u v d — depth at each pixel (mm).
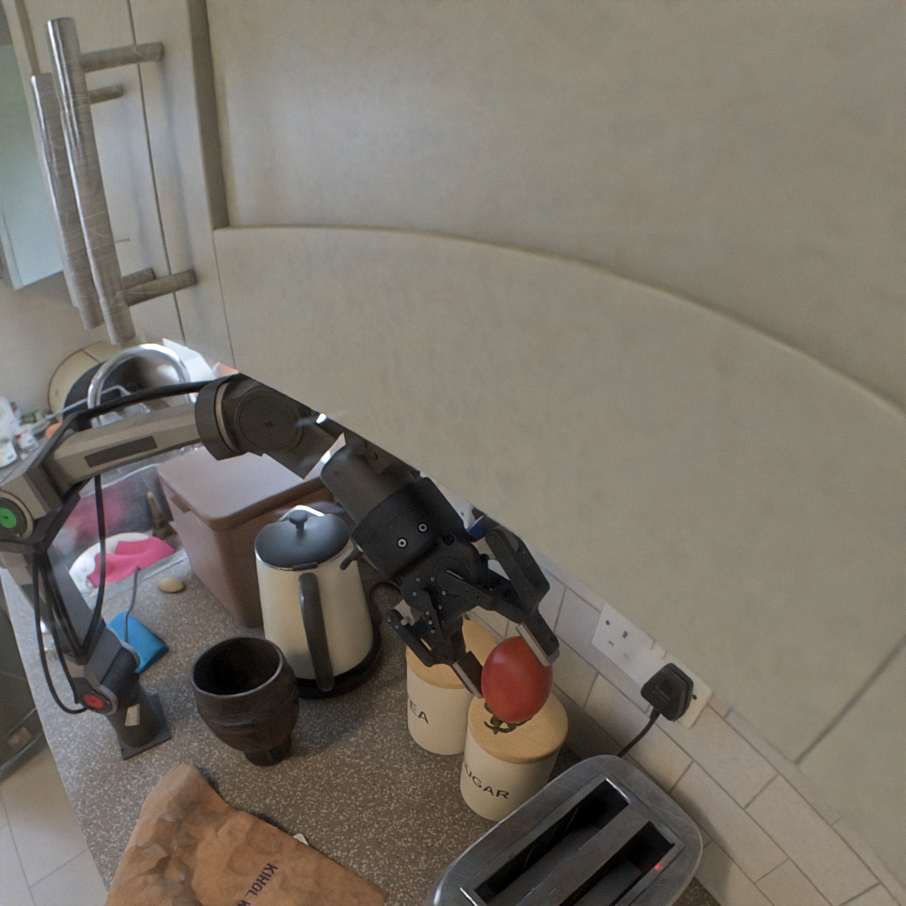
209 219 135
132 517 1225
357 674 789
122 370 1260
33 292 1072
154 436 343
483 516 426
